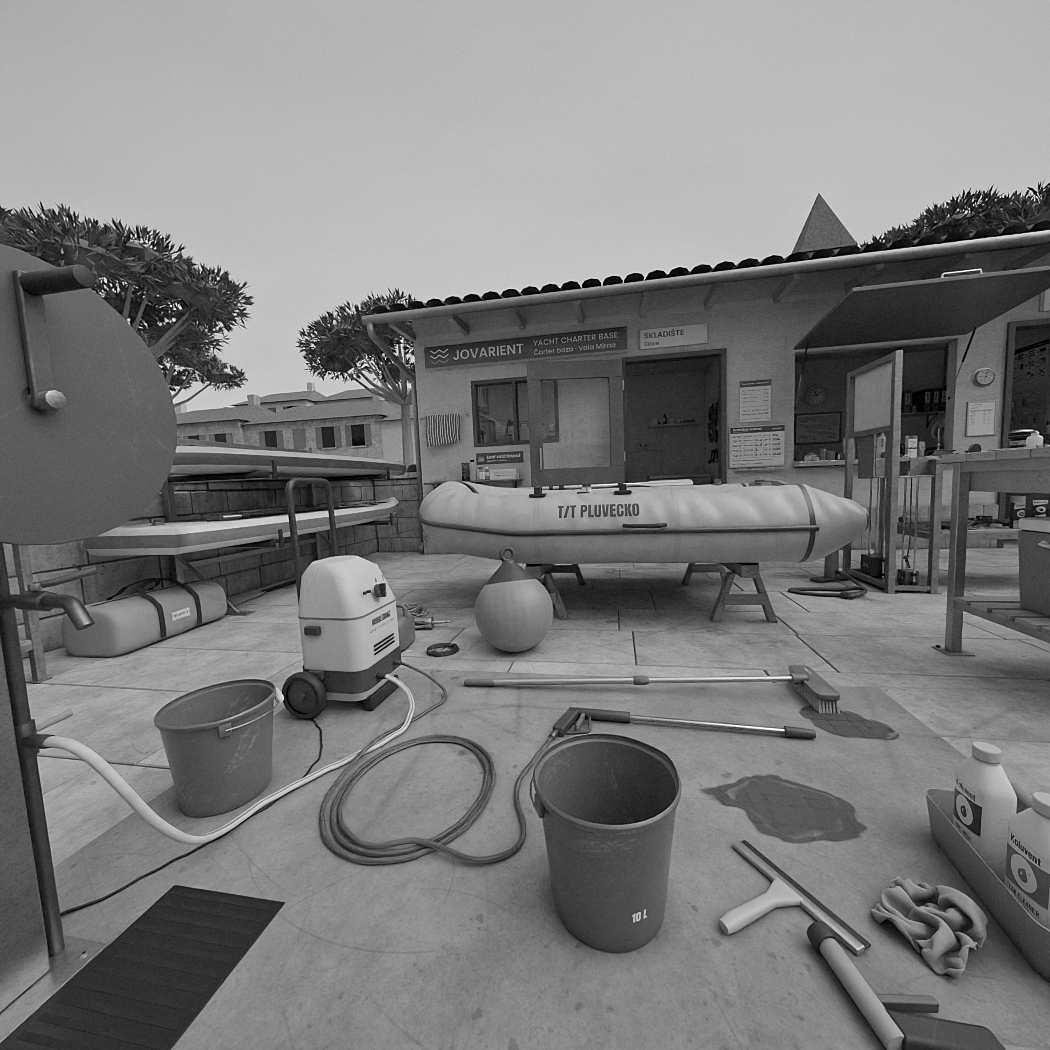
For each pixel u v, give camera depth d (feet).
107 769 2.531
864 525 7.153
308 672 5.211
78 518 2.072
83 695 6.157
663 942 2.551
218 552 11.524
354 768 4.267
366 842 3.287
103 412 2.183
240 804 3.799
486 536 8.156
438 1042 2.134
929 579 9.427
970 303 11.789
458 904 2.834
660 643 7.210
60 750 4.811
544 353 16.349
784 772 3.958
